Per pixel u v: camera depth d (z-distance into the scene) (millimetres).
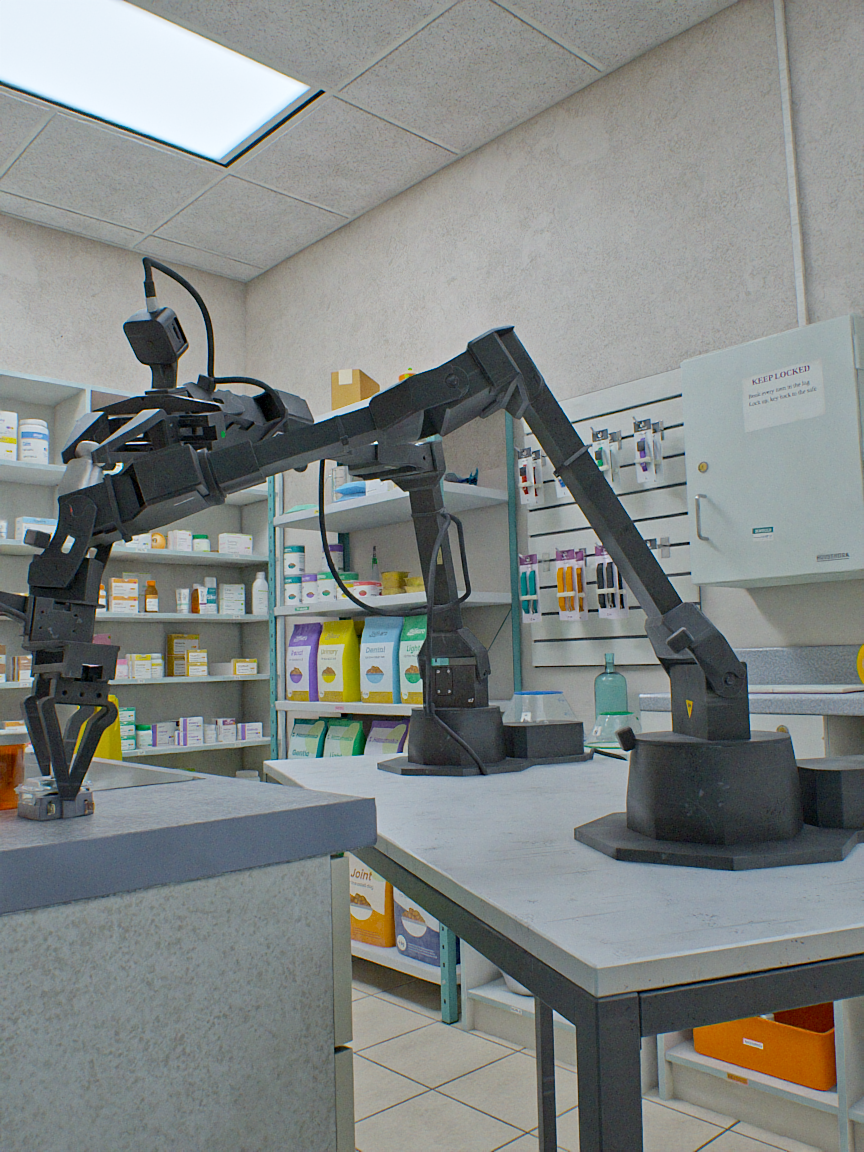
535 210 2953
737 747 685
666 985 457
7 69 2662
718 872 628
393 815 901
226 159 3199
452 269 3225
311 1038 710
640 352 2639
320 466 1146
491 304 3080
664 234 2594
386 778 1189
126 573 3630
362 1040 2491
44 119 2907
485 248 3111
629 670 2623
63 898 590
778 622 2304
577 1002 462
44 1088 575
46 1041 578
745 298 2404
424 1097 2150
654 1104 2082
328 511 3099
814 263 2270
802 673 2231
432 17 2495
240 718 4015
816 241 2268
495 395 762
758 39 2400
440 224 3280
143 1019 622
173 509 725
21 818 690
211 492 726
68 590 713
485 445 3074
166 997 634
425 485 1260
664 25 2538
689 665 741
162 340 868
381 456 1162
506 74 2747
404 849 741
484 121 2991
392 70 2715
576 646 2740
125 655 3689
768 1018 2007
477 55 2655
